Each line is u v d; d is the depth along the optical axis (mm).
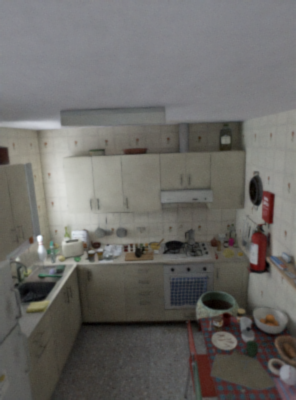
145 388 2505
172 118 2446
